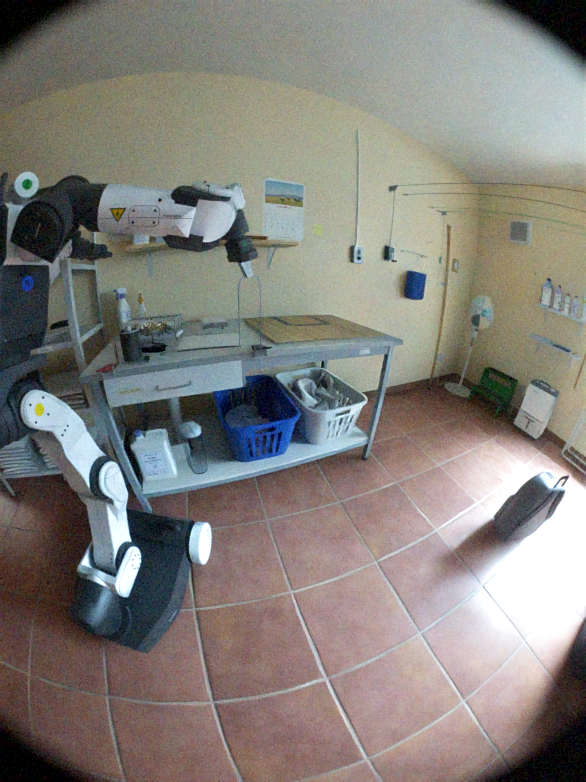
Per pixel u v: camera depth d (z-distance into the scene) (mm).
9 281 234
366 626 672
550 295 1442
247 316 1638
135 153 863
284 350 993
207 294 1469
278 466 1328
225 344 1000
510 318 2063
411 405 2351
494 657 362
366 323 2054
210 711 326
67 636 410
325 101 1029
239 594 816
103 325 1257
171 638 582
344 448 1479
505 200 1605
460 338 2772
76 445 521
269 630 675
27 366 347
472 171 1579
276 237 1466
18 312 278
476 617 577
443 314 2327
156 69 514
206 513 1205
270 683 465
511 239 1727
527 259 1646
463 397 2537
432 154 1495
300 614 745
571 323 1330
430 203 1750
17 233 182
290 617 731
